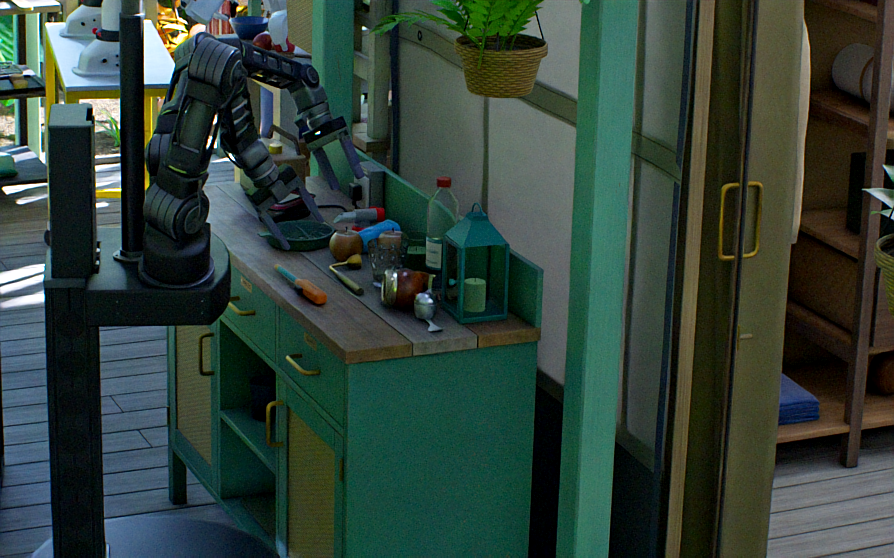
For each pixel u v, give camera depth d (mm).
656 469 4946
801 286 6641
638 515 5072
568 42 5177
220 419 5588
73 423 4854
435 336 4805
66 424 4847
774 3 4728
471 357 4842
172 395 5949
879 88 6089
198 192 4585
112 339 7305
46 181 8686
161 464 6323
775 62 4772
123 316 4666
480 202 5703
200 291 4673
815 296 6576
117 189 8248
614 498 5182
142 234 4839
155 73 7284
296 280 5084
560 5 5191
